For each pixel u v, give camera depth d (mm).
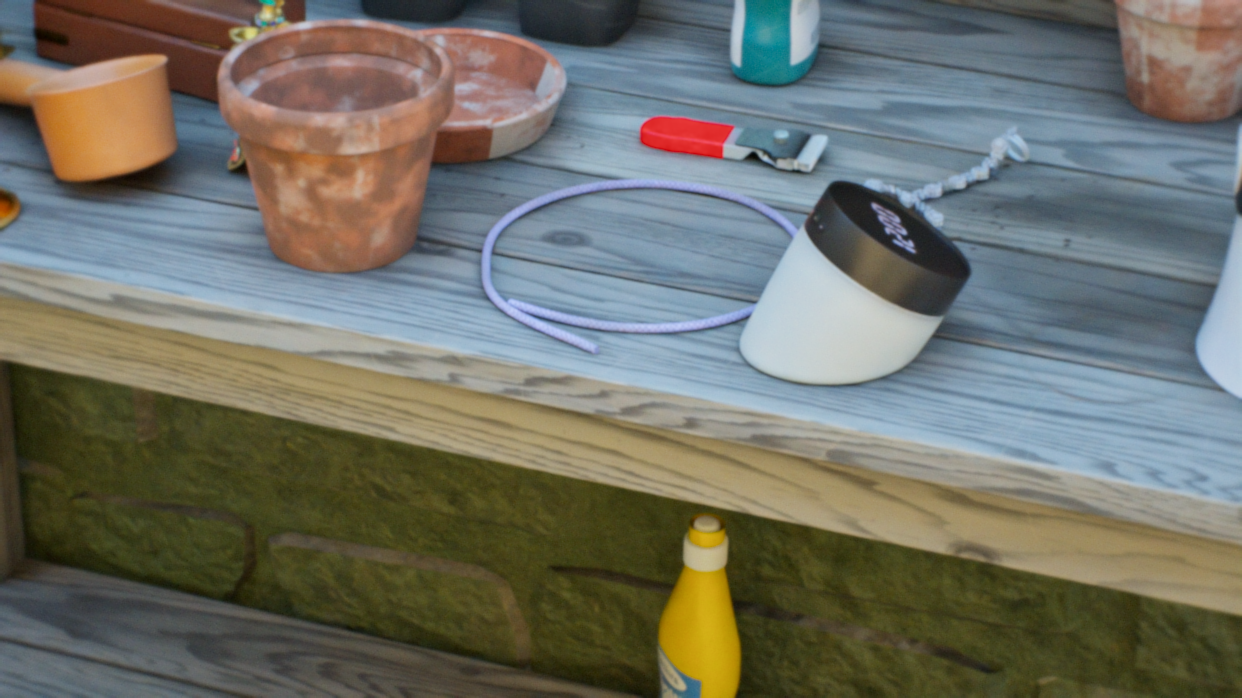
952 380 1814
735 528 2546
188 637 2684
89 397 2700
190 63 2095
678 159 2039
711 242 1947
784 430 1787
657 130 2049
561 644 2651
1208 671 2455
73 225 1959
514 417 1893
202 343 1947
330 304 1881
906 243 1807
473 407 1900
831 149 2052
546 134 2066
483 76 2120
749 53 2118
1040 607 2482
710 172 2024
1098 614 2475
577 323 1858
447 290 1895
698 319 1869
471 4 2233
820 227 1794
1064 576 1812
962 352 1840
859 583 2529
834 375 1802
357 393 1924
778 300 1811
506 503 2612
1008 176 2023
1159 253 1940
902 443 1764
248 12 2072
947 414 1783
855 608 2549
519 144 2041
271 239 1923
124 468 2741
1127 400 1797
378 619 2702
